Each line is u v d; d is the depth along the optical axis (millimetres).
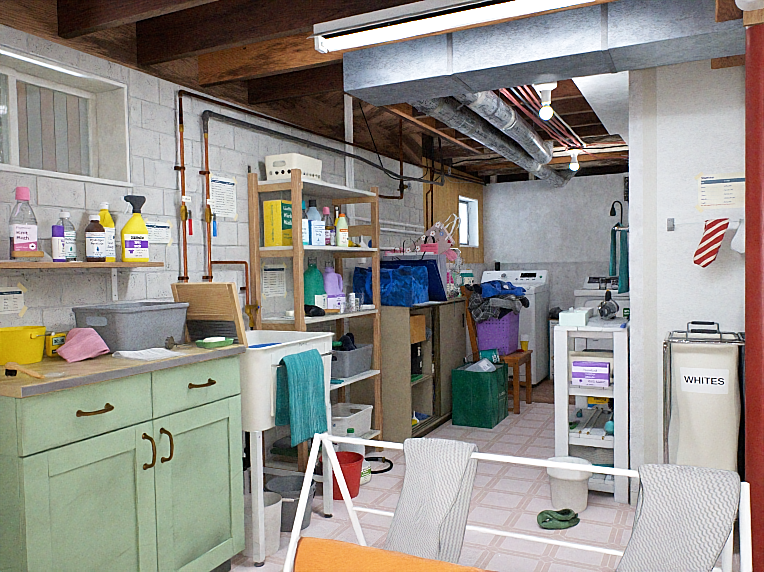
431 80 2692
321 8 2488
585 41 2371
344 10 2444
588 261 6463
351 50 2893
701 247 2794
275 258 3525
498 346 5014
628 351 3086
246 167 3305
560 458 3134
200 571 2222
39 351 2037
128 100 2617
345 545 846
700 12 2200
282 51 3057
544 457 3830
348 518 2957
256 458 2474
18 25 2416
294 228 3182
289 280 3648
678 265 2915
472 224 6846
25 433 1642
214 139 3076
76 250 2307
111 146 2649
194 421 2196
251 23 2638
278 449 3400
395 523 878
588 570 2412
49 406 1703
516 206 6847
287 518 2803
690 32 2217
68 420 1754
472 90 2844
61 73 2405
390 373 4132
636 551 737
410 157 5488
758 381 1333
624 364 3046
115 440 1897
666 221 2930
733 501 672
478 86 2793
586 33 2368
